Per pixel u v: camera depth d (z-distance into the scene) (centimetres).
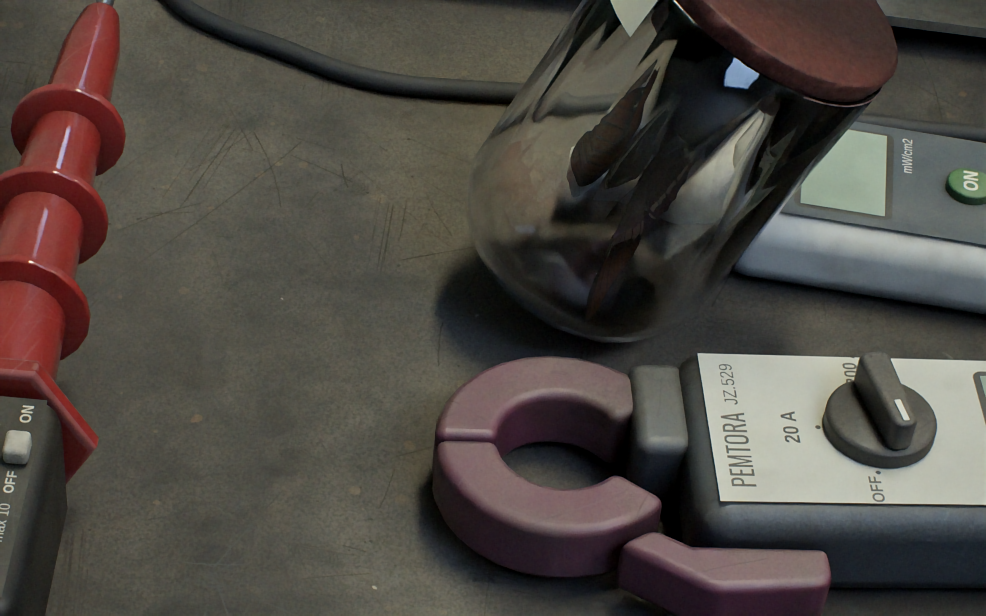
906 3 82.6
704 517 61.6
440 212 74.3
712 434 63.2
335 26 81.4
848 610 63.2
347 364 68.8
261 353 68.9
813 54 62.0
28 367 60.1
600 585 63.2
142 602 61.4
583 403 64.9
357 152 76.2
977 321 72.6
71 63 72.2
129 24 80.6
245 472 65.2
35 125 70.3
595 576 63.4
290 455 65.9
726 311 71.9
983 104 81.2
